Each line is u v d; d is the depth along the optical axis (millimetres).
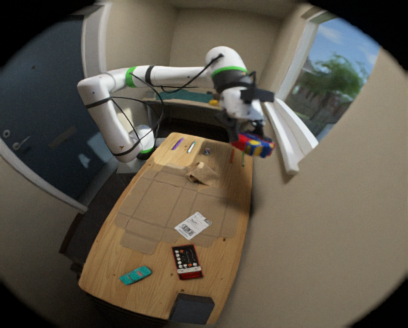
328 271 107
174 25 643
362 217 107
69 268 690
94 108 342
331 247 136
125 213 456
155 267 344
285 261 222
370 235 78
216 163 693
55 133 657
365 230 91
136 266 333
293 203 309
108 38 329
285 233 283
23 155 427
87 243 849
